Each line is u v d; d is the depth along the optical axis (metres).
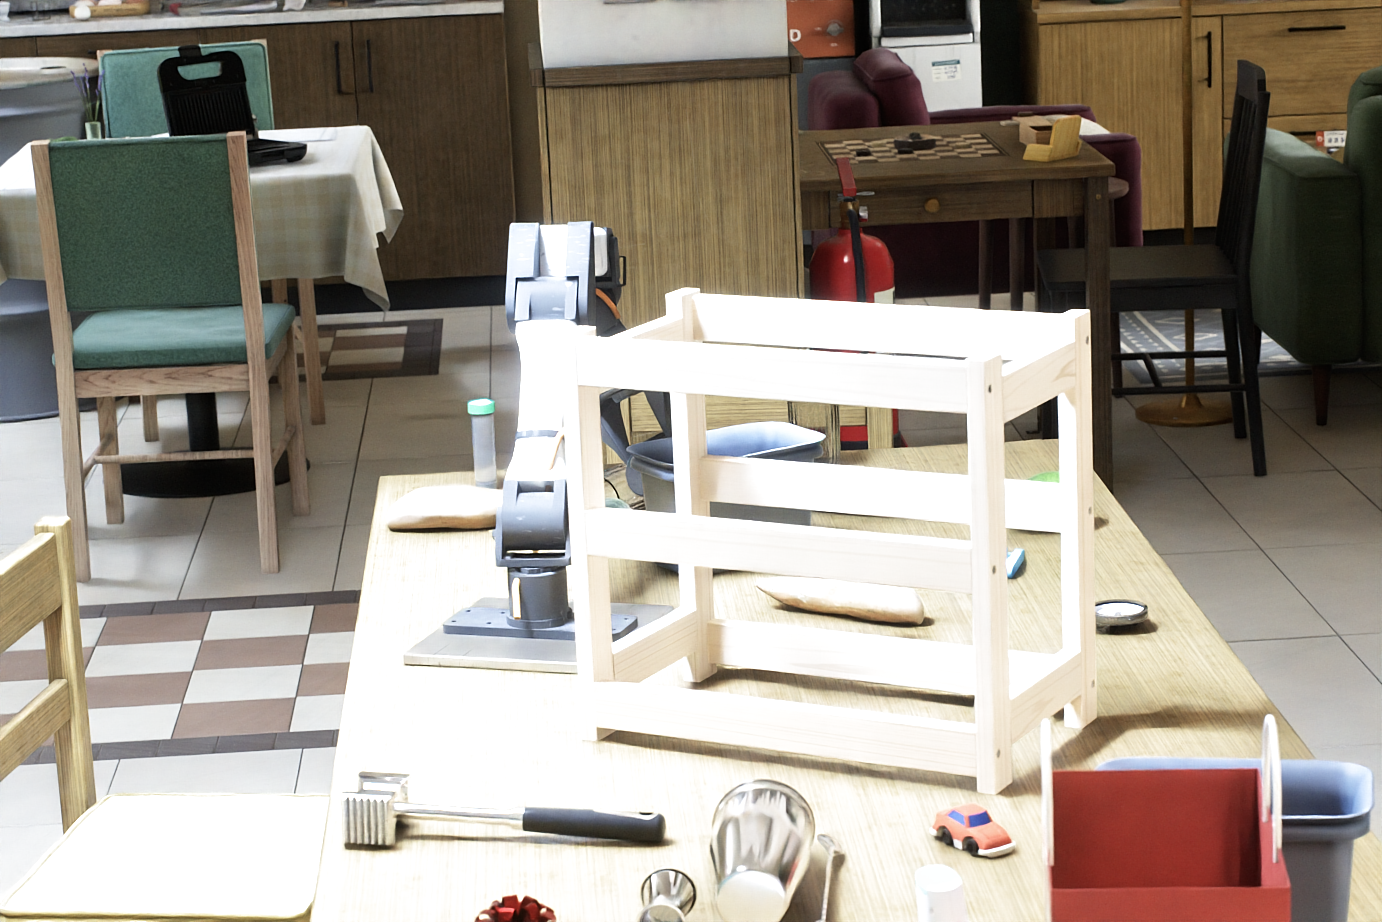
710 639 3.278
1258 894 2.112
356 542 6.901
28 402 8.244
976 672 2.885
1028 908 2.631
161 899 3.505
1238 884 2.363
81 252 6.538
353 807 2.835
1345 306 7.429
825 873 2.729
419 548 3.842
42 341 8.228
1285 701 5.562
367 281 7.047
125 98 8.222
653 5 5.289
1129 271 7.106
